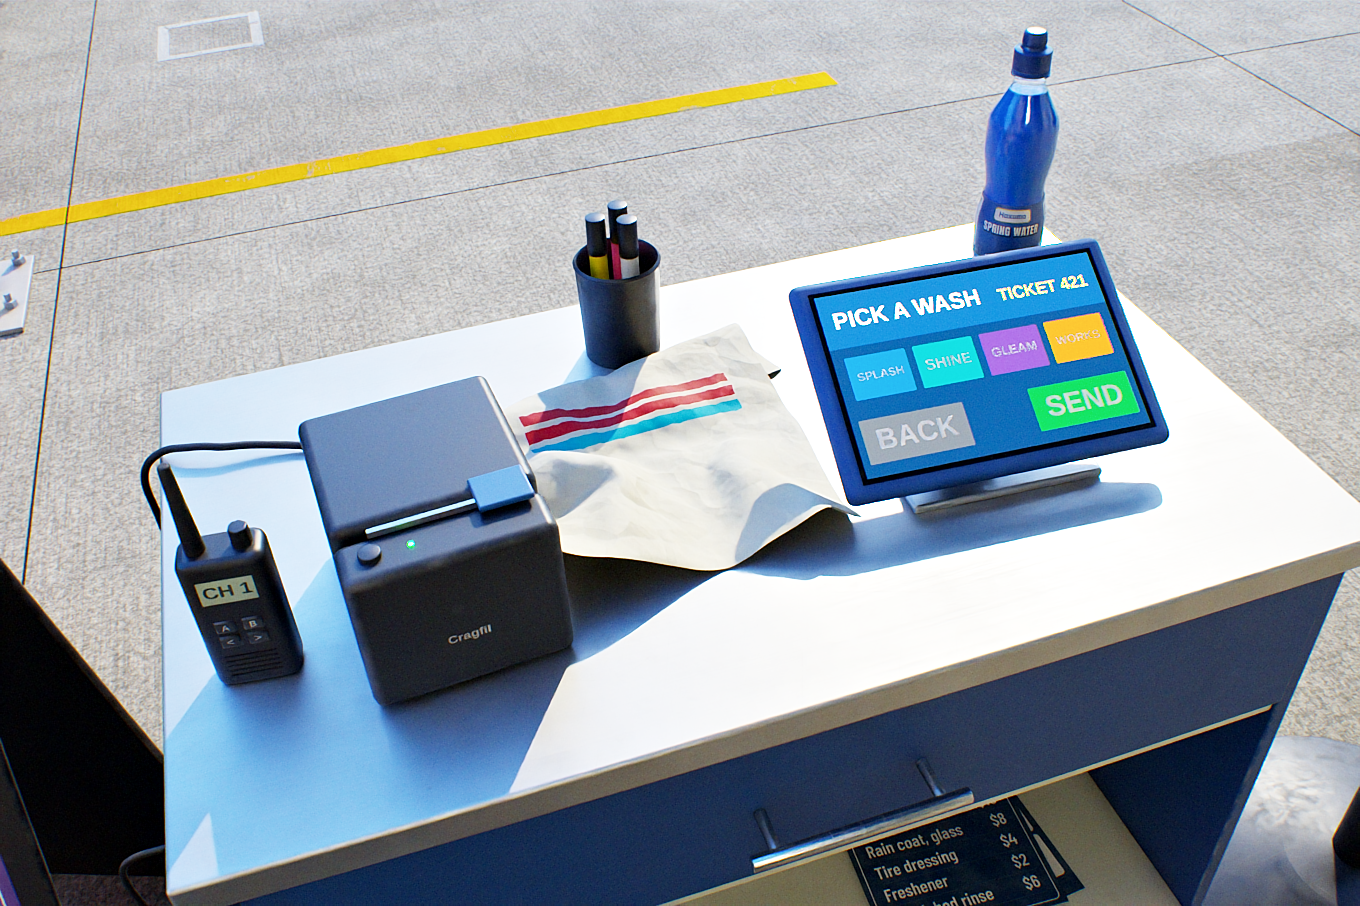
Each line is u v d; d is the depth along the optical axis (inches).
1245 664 38.92
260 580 31.42
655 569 36.43
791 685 32.87
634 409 41.41
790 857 33.84
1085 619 34.23
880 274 39.17
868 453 36.96
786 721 32.20
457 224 134.03
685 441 40.88
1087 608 34.54
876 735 34.67
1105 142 143.35
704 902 51.30
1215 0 177.56
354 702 32.99
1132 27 170.40
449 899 33.00
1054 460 37.64
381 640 30.98
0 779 47.44
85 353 117.67
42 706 56.21
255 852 29.52
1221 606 35.59
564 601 32.71
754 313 46.72
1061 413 37.99
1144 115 148.60
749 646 33.99
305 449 33.68
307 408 43.22
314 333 118.64
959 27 172.34
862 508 38.12
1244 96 151.93
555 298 121.69
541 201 137.29
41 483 102.78
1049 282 39.57
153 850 45.77
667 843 34.62
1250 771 43.96
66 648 52.00
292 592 36.27
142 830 67.68
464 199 138.41
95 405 111.05
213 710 32.94
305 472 40.52
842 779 35.46
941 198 134.31
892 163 141.09
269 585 31.70
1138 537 36.64
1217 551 36.05
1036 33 42.95
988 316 38.94
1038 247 40.09
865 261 49.30
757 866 33.63
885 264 49.07
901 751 35.56
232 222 136.64
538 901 34.36
